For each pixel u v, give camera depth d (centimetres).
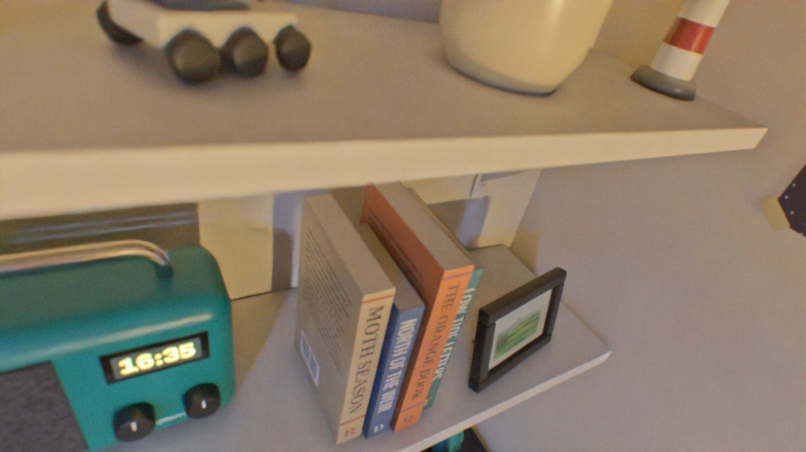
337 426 40.6
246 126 17.8
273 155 17.4
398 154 20.6
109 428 34.1
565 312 65.6
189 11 18.9
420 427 45.4
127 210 40.4
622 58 55.9
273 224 49.7
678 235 53.6
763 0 43.1
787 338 45.8
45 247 38.7
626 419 64.0
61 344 28.1
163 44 18.6
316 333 41.7
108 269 32.6
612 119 31.5
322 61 26.6
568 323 63.8
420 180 57.5
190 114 17.5
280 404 43.9
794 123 42.6
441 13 31.2
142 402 34.3
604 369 65.8
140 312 30.6
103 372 30.6
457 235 68.8
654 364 58.9
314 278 39.5
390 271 36.3
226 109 18.6
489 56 29.2
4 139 13.5
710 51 47.6
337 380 38.5
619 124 30.9
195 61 18.9
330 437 42.4
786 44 42.2
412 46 34.8
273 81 22.3
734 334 50.0
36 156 13.4
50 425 30.8
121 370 31.3
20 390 28.0
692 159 50.9
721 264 50.0
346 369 36.1
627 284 60.4
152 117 16.6
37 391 28.7
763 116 44.6
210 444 39.4
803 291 44.1
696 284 52.7
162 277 32.9
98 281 31.5
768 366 47.7
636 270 58.9
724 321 50.7
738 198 47.6
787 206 44.0
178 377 34.7
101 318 29.5
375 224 40.2
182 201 42.6
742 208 47.4
